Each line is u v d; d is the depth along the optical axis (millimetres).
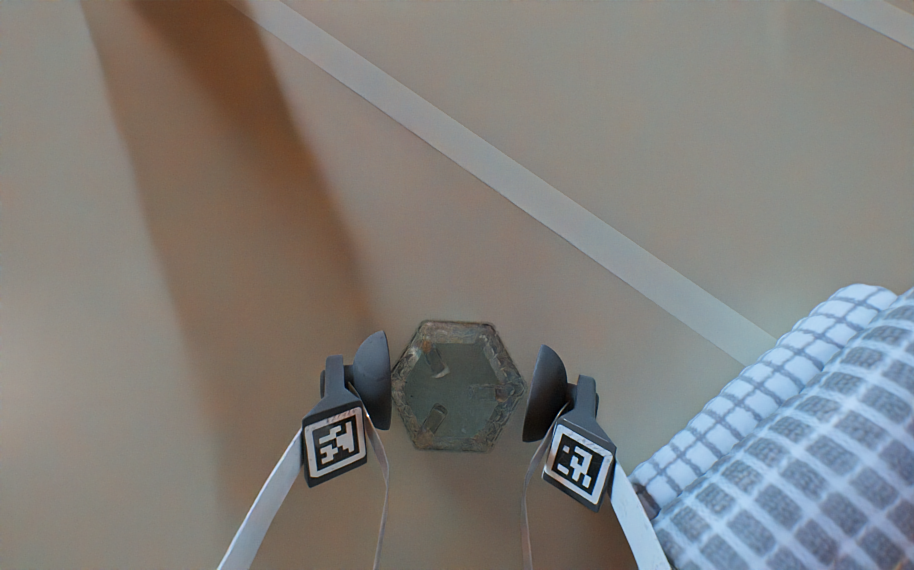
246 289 200
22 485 187
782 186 195
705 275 189
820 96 203
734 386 160
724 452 147
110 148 220
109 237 209
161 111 222
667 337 185
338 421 119
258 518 91
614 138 205
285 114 218
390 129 213
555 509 173
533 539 172
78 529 182
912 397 114
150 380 194
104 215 212
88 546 181
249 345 194
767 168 198
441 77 217
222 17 232
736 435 149
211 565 176
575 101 210
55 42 235
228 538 178
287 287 199
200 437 187
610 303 189
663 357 183
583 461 118
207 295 200
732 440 148
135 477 185
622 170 201
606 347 185
